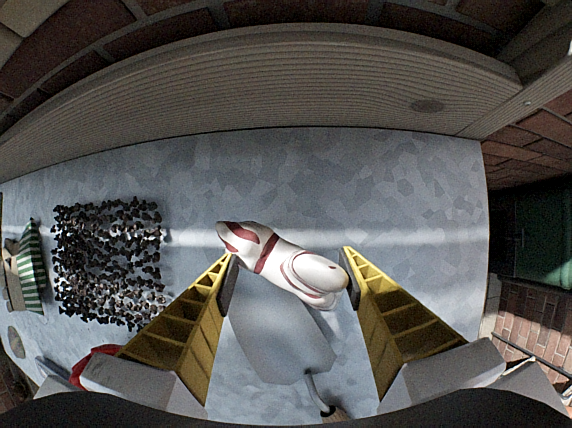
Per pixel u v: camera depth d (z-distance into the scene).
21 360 0.248
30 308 0.211
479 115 0.145
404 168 0.201
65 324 0.229
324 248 0.204
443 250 0.193
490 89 0.106
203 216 0.215
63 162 0.242
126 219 0.209
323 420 0.171
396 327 0.064
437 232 0.195
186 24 0.128
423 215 0.197
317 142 0.209
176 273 0.215
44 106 0.123
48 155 0.209
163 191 0.221
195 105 0.166
